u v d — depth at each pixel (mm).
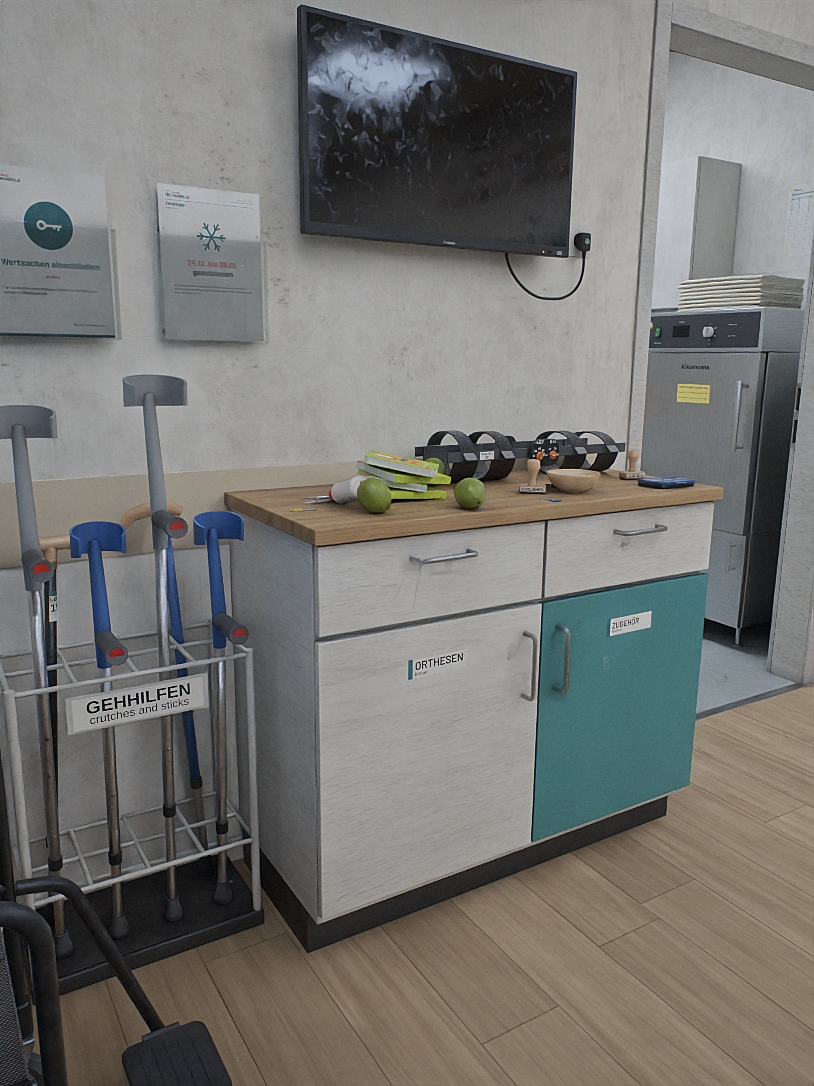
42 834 1775
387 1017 1545
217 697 1671
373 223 1821
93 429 1675
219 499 1834
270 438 1874
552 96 2000
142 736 1849
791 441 3109
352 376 1951
